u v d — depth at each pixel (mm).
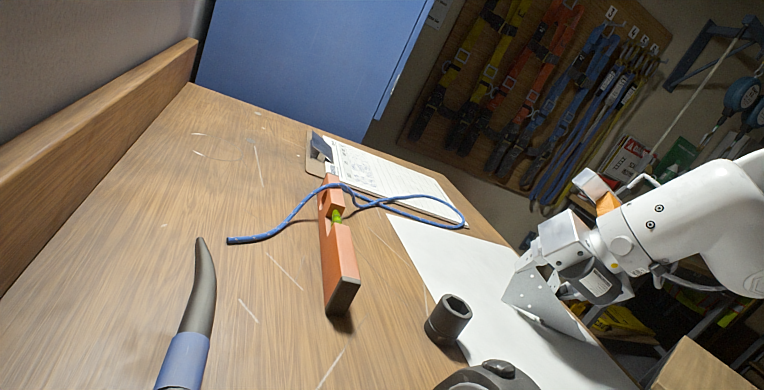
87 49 269
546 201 2091
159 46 480
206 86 777
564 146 1967
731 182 315
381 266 420
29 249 220
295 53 795
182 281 271
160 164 397
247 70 784
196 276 266
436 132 1737
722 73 2106
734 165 324
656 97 2050
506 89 1659
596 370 428
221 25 730
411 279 424
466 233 647
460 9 1504
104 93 302
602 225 392
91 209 292
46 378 178
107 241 272
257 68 788
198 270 272
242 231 359
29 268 224
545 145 1923
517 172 2003
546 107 1770
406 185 716
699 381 549
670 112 2140
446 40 1544
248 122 642
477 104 1664
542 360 395
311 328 289
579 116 1935
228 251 324
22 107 206
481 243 633
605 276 389
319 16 772
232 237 334
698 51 1963
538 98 1805
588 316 1951
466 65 1613
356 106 893
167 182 373
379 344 307
